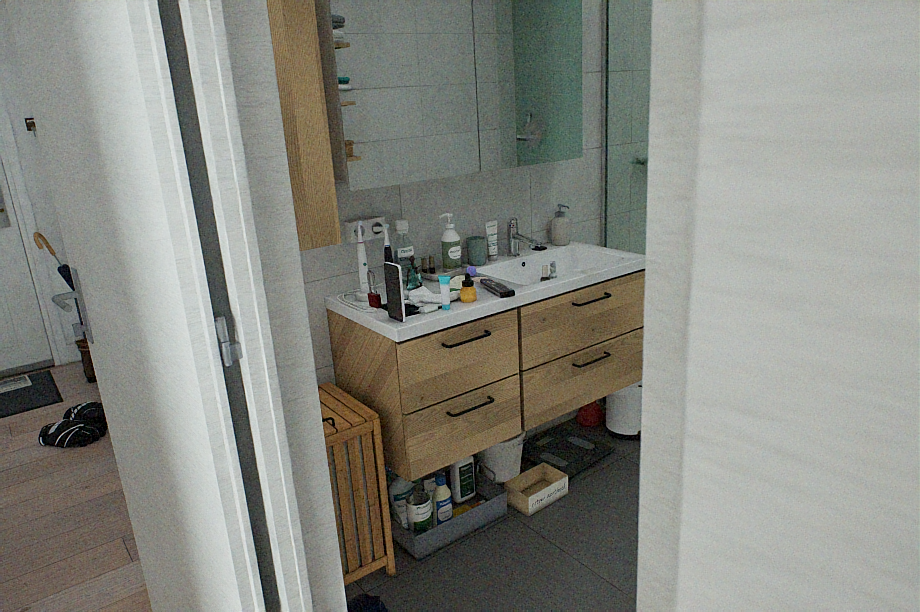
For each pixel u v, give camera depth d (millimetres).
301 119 1796
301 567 1290
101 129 1218
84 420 3255
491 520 2398
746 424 215
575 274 2315
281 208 1129
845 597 204
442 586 2112
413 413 1981
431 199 2408
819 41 173
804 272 190
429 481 2406
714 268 210
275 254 1140
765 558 221
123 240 1288
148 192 1106
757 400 210
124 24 999
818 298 188
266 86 1072
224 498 1230
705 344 219
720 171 201
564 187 2790
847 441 192
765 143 189
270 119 1087
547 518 2414
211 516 1299
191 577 1551
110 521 2565
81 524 2557
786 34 178
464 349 2046
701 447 230
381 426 2107
